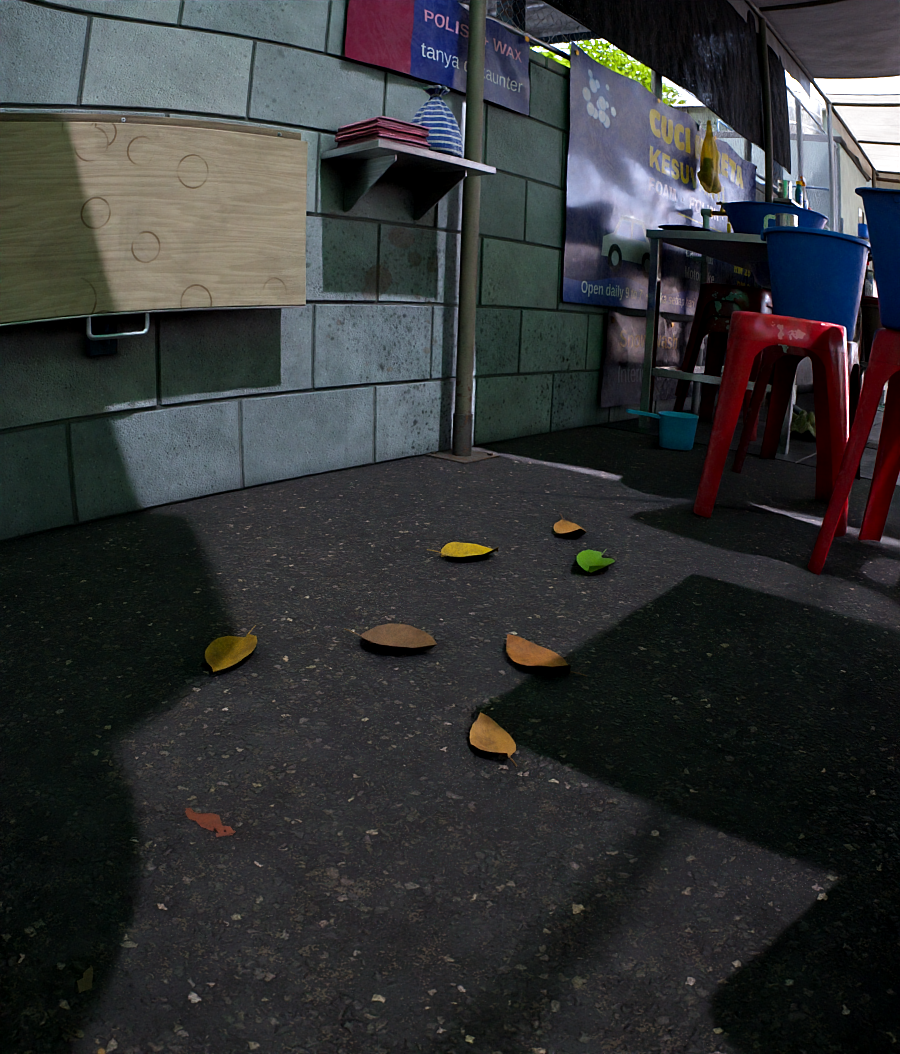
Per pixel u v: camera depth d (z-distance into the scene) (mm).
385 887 509
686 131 2769
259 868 518
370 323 1777
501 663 872
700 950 439
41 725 670
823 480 1712
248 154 1295
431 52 1650
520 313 2223
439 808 606
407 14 1557
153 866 503
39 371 1191
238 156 1280
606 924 473
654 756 685
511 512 1511
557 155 2176
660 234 2445
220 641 866
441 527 1394
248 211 1332
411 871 528
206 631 919
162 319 1362
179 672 810
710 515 1527
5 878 450
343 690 796
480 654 893
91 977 378
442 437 2077
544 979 423
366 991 409
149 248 1196
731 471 2019
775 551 1320
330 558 1206
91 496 1336
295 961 429
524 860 543
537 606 1043
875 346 1101
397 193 1734
